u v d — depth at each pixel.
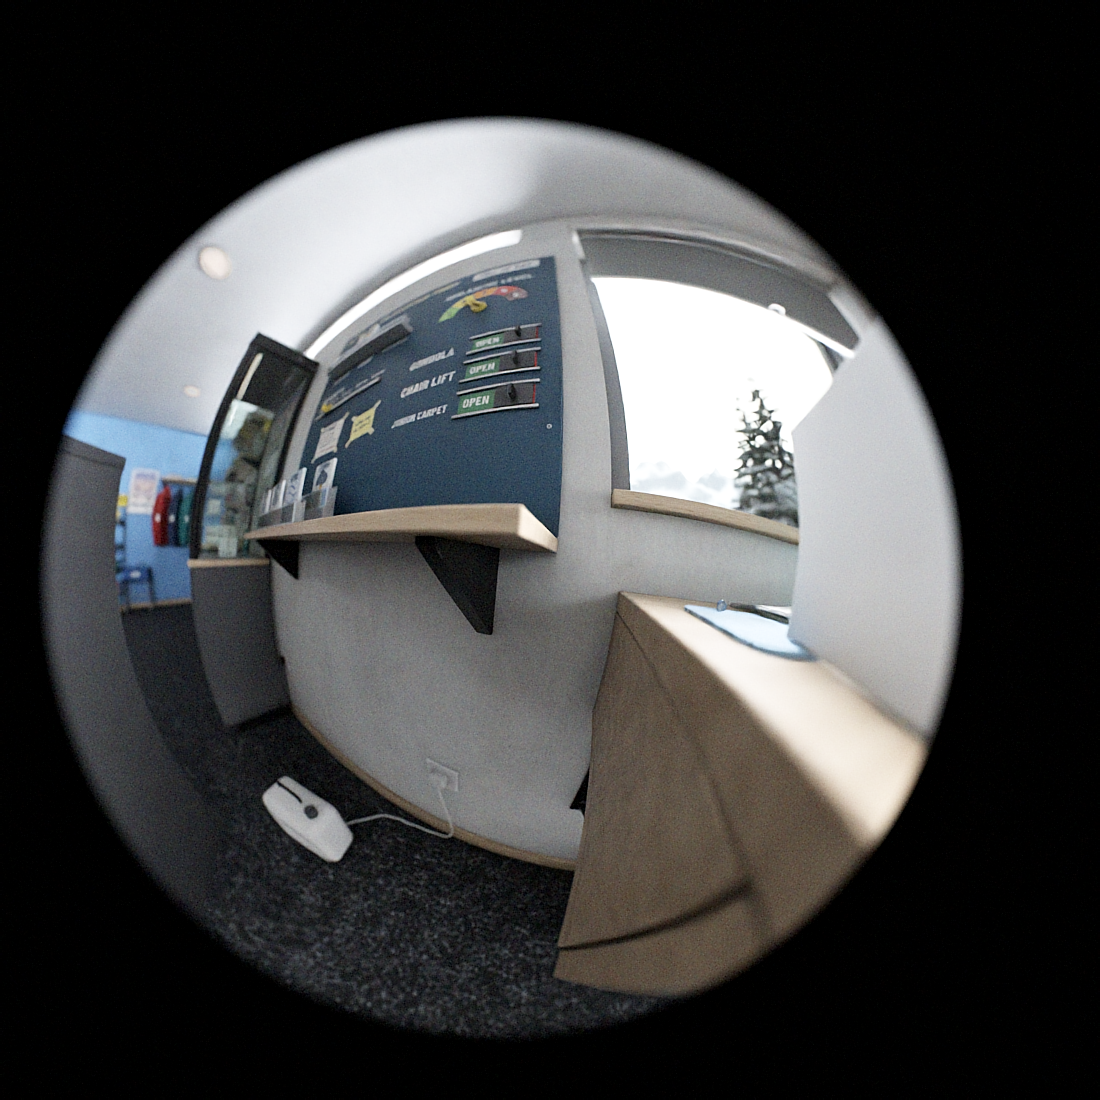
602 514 0.292
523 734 0.349
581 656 0.312
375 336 0.377
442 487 0.362
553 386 0.286
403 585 0.416
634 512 0.276
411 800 0.496
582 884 0.053
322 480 0.393
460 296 0.332
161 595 0.875
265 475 0.758
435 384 0.362
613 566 0.292
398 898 0.178
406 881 0.238
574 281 0.237
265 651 0.685
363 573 0.458
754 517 0.190
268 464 0.747
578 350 0.273
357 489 0.444
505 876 0.300
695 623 0.111
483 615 0.315
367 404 0.439
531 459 0.309
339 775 0.555
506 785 0.369
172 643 0.595
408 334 0.394
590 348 0.264
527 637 0.339
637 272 0.207
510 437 0.318
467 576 0.260
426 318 0.372
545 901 0.210
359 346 0.417
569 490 0.306
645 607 0.162
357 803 0.464
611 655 0.262
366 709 0.502
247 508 0.986
